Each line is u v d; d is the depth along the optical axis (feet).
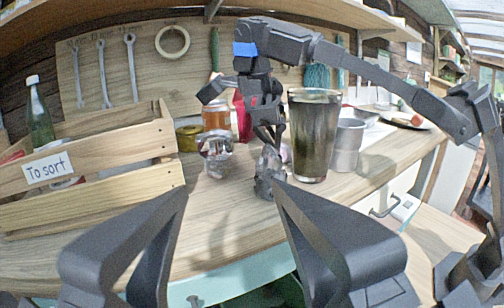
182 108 1.962
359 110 2.032
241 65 0.935
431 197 3.167
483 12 3.448
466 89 0.504
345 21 2.303
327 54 0.700
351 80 3.045
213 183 1.118
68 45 1.153
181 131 1.501
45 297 0.411
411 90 0.593
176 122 2.035
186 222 0.819
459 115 0.449
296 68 2.424
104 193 0.725
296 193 0.284
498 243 0.450
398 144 1.550
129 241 0.171
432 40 4.406
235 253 0.770
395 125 2.095
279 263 1.055
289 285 2.491
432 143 1.696
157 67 1.700
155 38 1.585
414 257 1.080
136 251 0.180
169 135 0.813
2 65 0.717
